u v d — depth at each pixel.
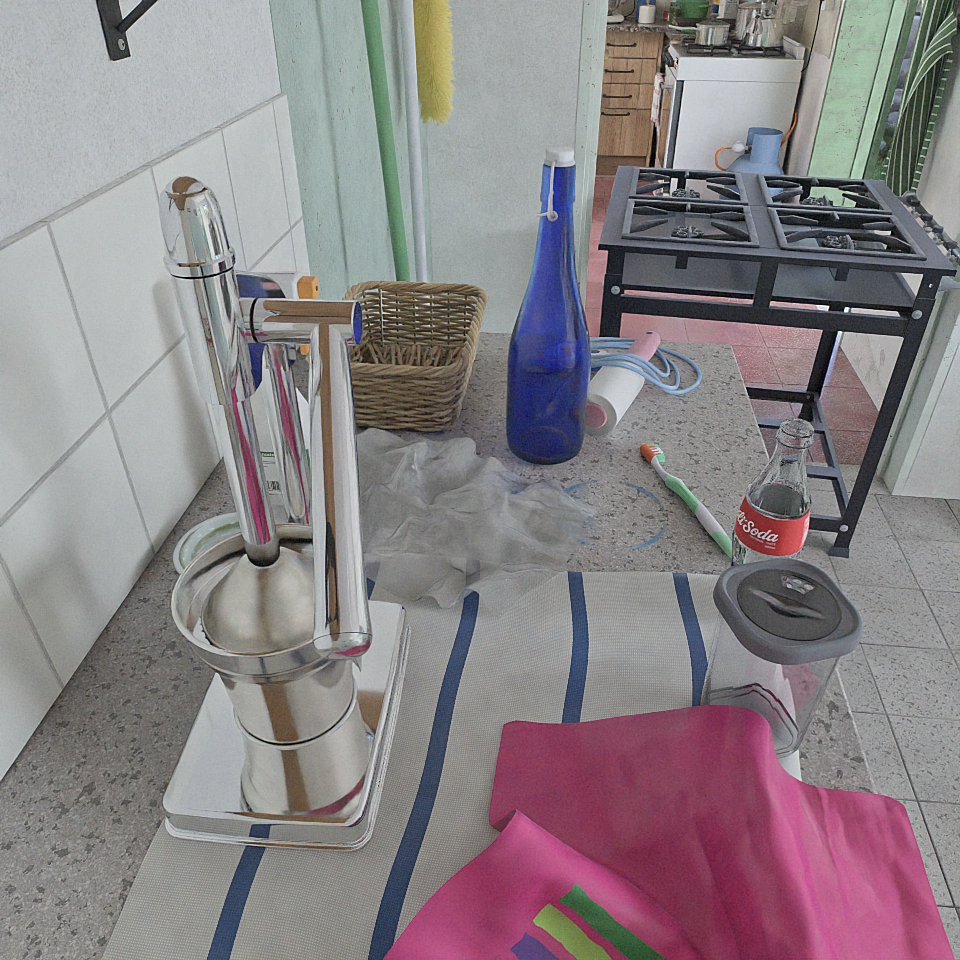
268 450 0.708
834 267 1.615
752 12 3.843
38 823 0.480
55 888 0.447
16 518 0.502
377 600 0.604
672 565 0.675
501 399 0.913
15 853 0.464
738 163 3.773
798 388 2.769
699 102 3.830
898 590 1.923
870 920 0.421
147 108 0.637
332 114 1.115
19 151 0.492
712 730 0.461
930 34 2.214
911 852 0.459
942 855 1.366
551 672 0.578
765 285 1.675
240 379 0.375
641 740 0.485
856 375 2.849
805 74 3.736
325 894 0.444
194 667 0.584
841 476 2.130
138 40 0.615
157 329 0.664
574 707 0.552
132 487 0.641
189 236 0.329
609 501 0.751
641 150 4.953
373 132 1.346
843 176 3.592
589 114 1.838
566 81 1.724
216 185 0.754
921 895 0.439
